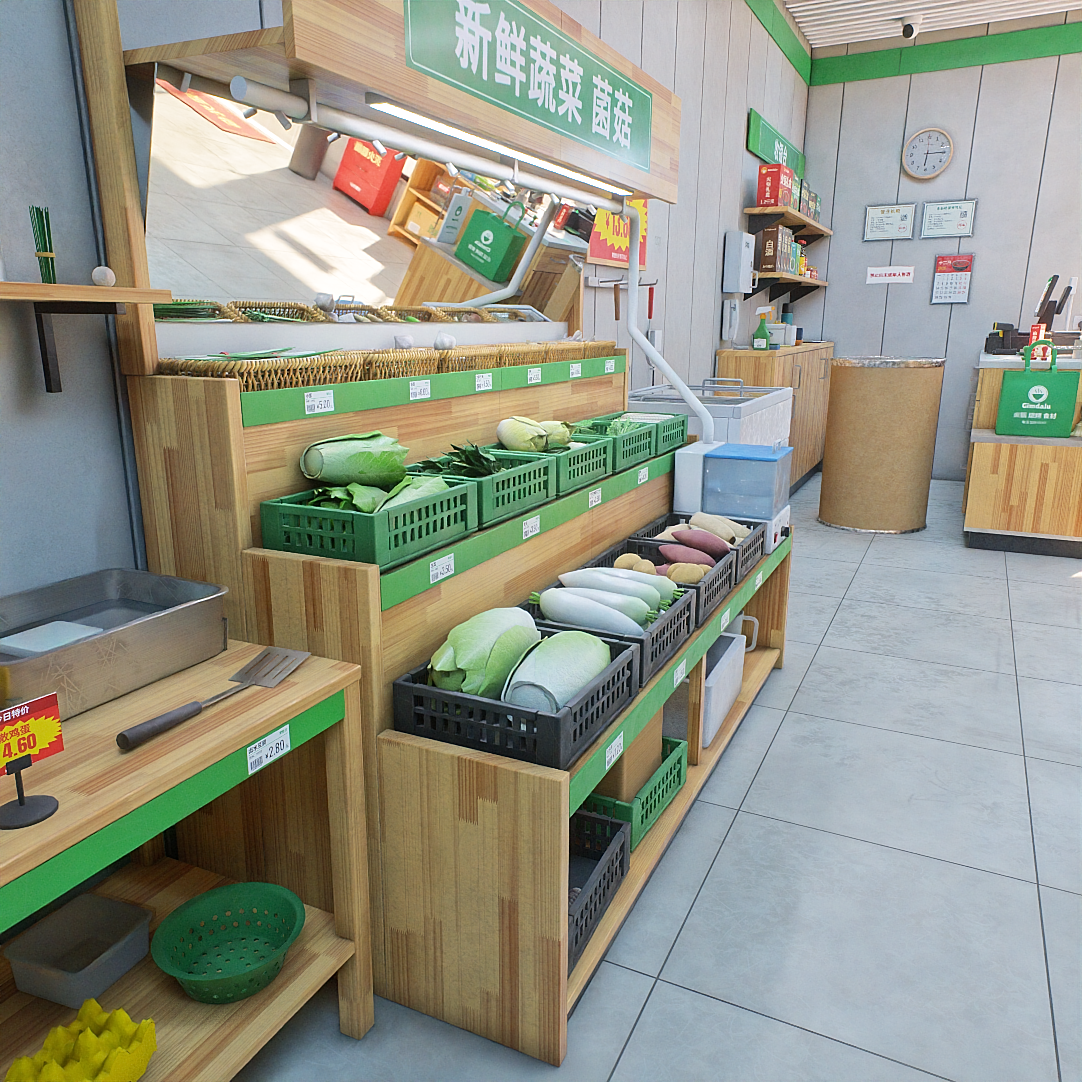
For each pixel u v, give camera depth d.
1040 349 4.746
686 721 2.218
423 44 1.469
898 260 6.139
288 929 1.344
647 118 2.416
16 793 0.953
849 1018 1.468
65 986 1.291
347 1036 1.427
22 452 1.332
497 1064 1.374
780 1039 1.424
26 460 1.339
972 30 5.690
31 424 1.340
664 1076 1.354
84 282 1.393
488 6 1.636
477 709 1.342
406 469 1.631
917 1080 1.355
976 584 3.840
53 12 1.312
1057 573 4.009
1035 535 4.289
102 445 1.450
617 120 2.232
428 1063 1.376
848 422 4.711
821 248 6.332
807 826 2.009
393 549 1.413
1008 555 4.310
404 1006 1.487
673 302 4.034
